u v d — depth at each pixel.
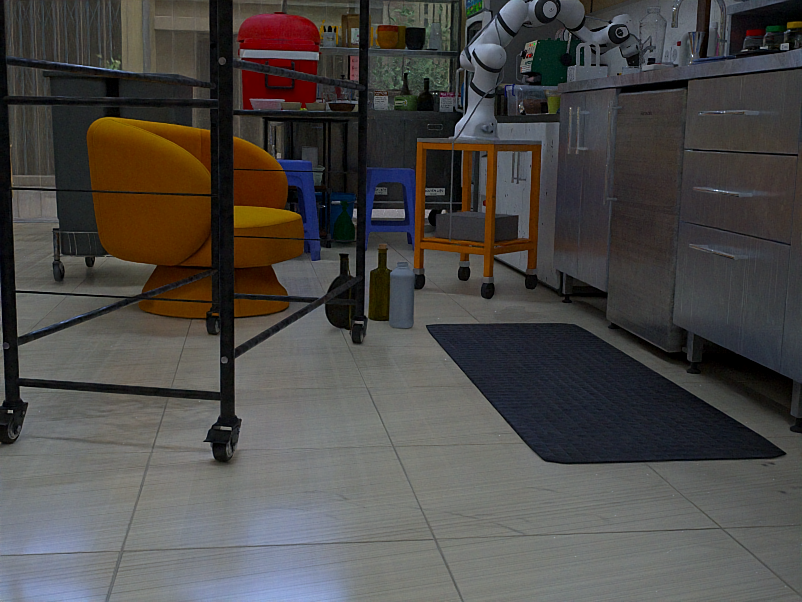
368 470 2.027
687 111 2.836
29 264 4.850
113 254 3.598
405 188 5.969
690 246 2.716
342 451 2.143
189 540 1.666
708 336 2.709
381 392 2.631
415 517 1.787
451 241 4.220
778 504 1.889
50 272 4.608
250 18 5.914
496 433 2.296
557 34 5.483
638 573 1.579
